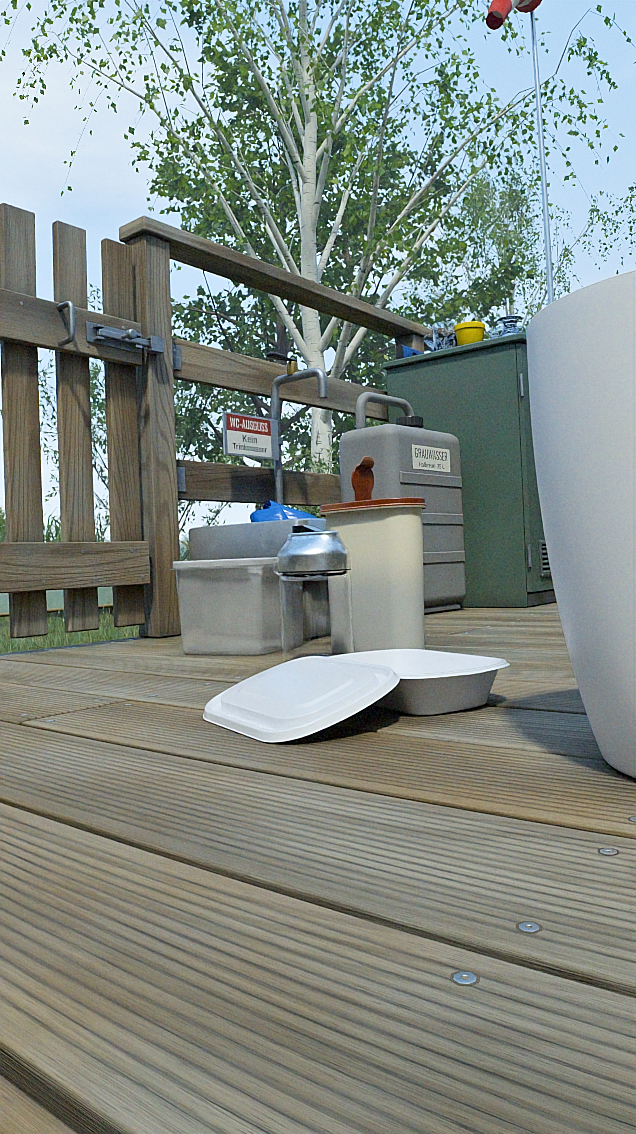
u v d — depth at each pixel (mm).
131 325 1607
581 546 484
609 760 519
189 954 297
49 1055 233
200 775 557
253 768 578
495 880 354
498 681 912
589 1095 206
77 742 677
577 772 524
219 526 1584
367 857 390
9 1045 240
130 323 1605
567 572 505
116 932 317
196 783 537
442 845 402
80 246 1537
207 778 548
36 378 1454
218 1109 208
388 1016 250
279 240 9351
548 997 256
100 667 1190
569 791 483
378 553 1193
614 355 446
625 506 450
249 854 401
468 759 572
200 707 830
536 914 318
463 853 389
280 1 9062
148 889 360
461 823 434
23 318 1411
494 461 2142
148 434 1645
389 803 476
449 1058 226
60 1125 203
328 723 645
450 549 2060
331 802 483
